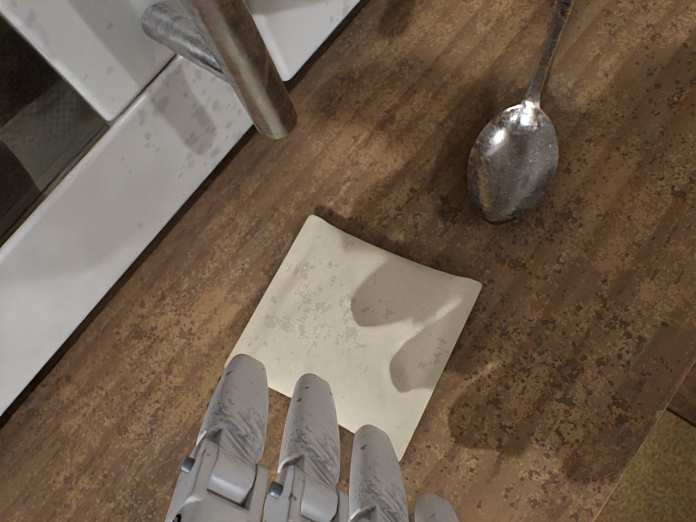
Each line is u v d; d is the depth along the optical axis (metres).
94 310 0.217
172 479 0.188
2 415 0.209
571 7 0.215
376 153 0.217
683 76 0.202
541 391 0.174
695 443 0.901
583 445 0.167
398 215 0.205
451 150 0.211
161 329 0.209
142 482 0.190
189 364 0.201
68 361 0.212
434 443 0.175
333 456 0.131
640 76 0.206
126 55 0.156
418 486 0.172
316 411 0.140
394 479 0.139
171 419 0.195
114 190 0.178
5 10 0.126
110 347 0.210
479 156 0.199
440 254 0.197
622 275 0.182
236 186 0.224
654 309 0.176
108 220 0.183
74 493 0.193
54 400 0.207
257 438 0.121
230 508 0.103
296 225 0.213
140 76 0.163
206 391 0.196
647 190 0.190
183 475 0.113
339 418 0.179
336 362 0.183
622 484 0.902
